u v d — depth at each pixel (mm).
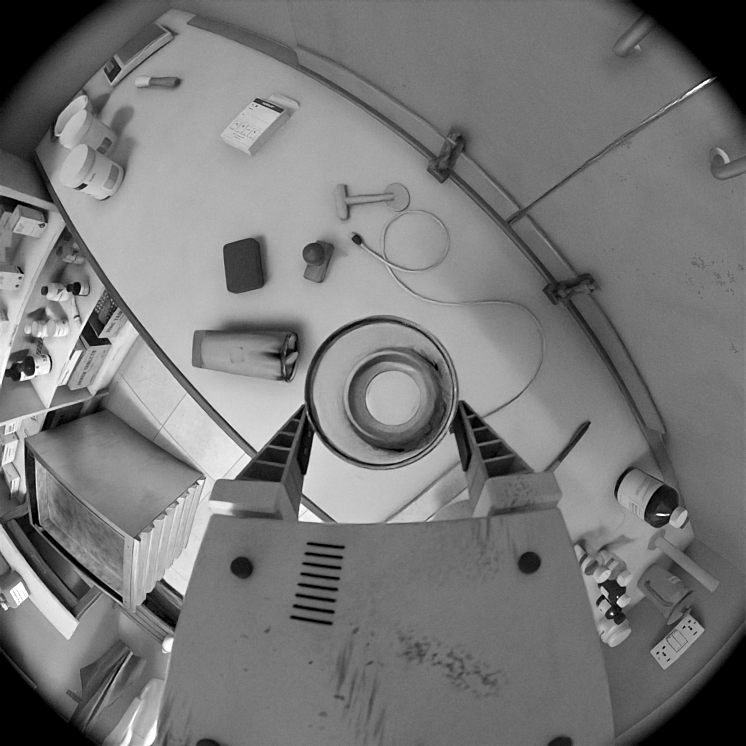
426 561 71
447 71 238
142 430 1409
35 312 818
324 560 72
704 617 321
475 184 394
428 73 258
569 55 126
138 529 881
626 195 205
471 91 245
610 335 395
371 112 406
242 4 287
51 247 536
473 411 134
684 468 455
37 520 901
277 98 406
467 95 255
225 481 99
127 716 607
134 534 848
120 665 894
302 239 443
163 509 1055
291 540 77
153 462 1279
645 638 439
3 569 657
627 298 314
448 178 430
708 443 297
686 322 237
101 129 345
